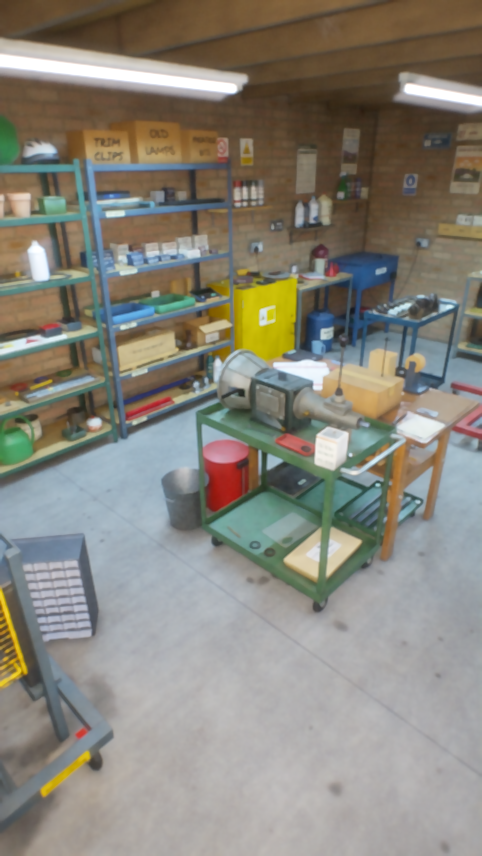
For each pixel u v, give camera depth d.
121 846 1.577
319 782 1.735
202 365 4.826
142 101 3.588
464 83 3.591
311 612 2.389
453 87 3.337
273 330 4.741
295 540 2.626
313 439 2.236
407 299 4.330
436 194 5.394
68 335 3.343
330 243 5.676
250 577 2.593
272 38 2.552
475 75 3.530
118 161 3.224
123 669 2.127
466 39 2.499
